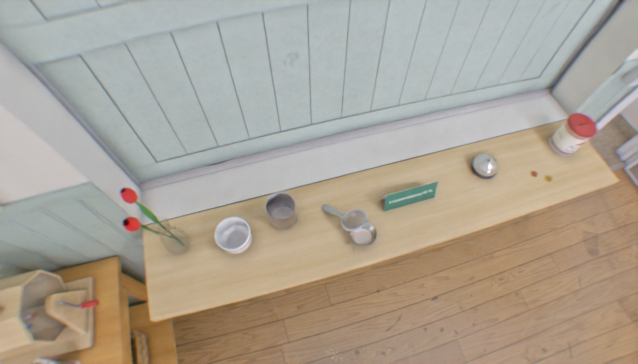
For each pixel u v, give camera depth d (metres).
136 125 0.836
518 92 1.213
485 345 1.605
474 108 1.191
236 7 0.624
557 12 0.904
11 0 0.492
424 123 1.154
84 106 0.729
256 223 0.975
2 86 0.514
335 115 1.045
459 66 1.002
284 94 0.906
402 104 1.093
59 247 0.937
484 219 0.980
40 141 0.592
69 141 0.677
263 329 1.653
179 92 0.792
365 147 1.104
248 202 1.008
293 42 0.768
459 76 1.044
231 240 0.941
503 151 1.100
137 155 0.927
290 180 1.044
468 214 0.988
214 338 1.627
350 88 0.958
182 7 0.590
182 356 1.579
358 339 1.631
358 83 0.950
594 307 1.683
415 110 1.133
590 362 1.553
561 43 1.033
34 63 0.585
